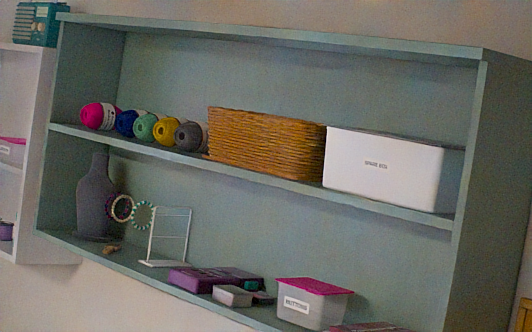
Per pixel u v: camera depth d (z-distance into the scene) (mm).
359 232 2151
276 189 2343
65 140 2741
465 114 1967
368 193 1894
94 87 2779
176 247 2600
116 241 2741
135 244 2730
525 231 1853
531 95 1794
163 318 2643
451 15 2018
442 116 2008
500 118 1734
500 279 1819
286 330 2011
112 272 2824
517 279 1869
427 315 2005
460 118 1975
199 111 2563
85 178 2706
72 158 2766
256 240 2382
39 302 3111
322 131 2056
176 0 2683
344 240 2181
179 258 2588
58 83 2696
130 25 2413
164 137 2416
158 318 2659
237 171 2127
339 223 2194
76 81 2735
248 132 2145
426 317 2006
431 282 2003
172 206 2503
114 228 2807
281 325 2049
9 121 3296
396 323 2061
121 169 2798
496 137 1734
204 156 2263
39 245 2825
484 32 1957
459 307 1741
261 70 2404
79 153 2780
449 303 1717
